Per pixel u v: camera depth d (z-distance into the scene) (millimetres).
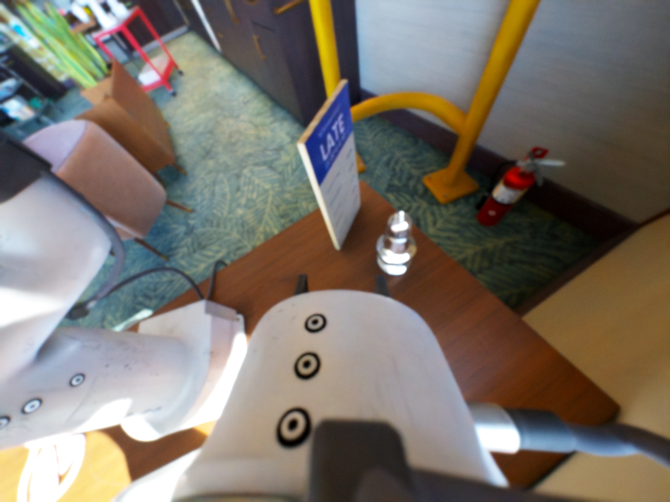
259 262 392
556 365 233
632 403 212
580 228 998
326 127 211
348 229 376
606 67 696
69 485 287
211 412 266
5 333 119
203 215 1691
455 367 252
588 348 343
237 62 2663
